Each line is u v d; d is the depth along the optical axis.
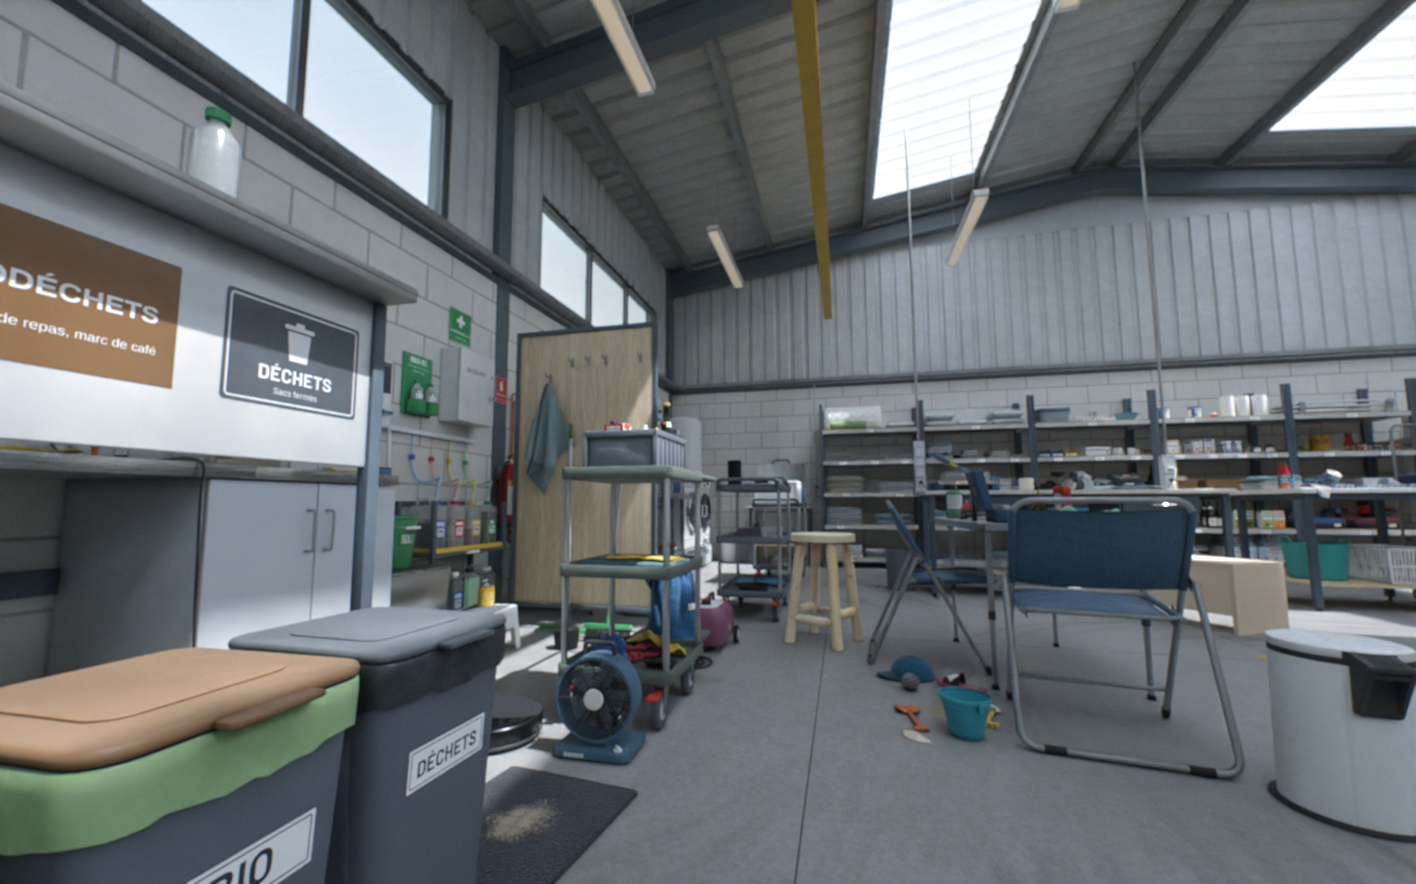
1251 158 6.828
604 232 6.376
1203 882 1.186
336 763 0.711
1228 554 4.345
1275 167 6.664
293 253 1.005
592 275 6.037
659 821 1.413
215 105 2.326
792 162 6.466
